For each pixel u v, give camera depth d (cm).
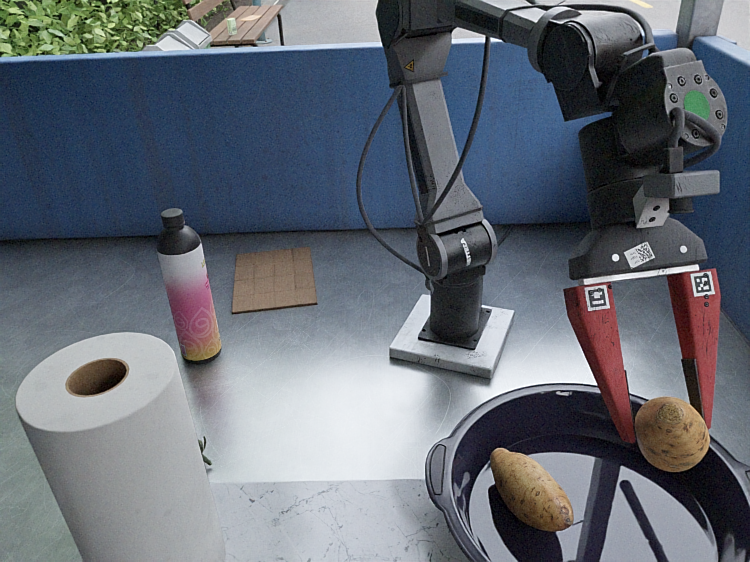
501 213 114.5
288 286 101.2
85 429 44.2
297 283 101.9
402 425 74.9
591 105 51.2
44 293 103.2
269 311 96.2
